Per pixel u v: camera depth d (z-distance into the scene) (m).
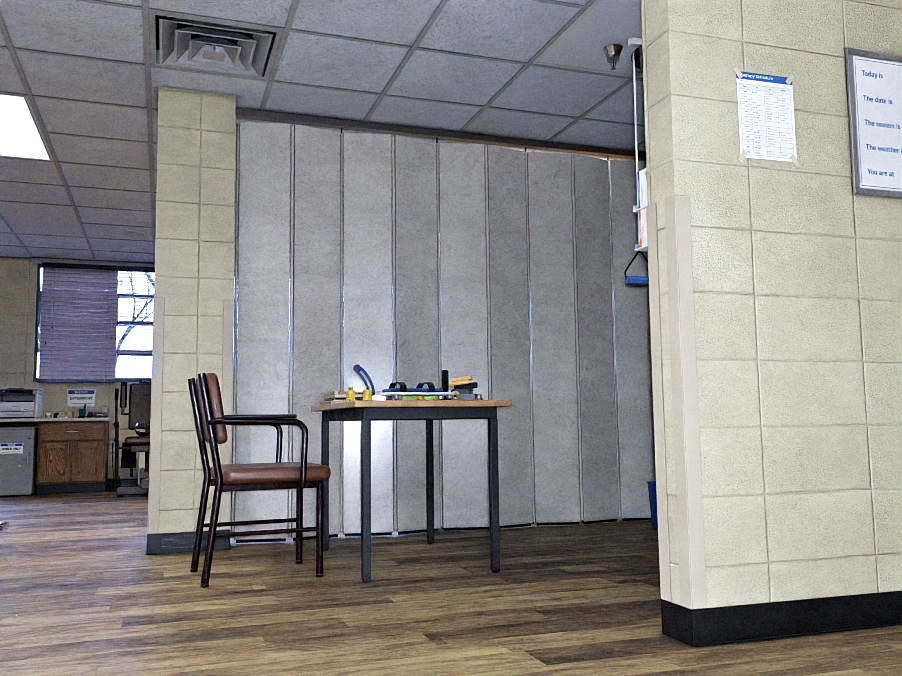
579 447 5.273
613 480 5.386
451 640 2.498
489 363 5.128
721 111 2.627
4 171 5.997
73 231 7.825
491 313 5.168
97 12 3.724
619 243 5.572
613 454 5.406
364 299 4.946
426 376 5.033
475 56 4.186
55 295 9.030
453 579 3.470
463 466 5.044
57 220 7.408
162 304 4.414
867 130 2.804
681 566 2.462
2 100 4.707
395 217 5.029
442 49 4.115
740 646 2.403
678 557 2.483
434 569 3.713
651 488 4.990
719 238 2.578
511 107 4.879
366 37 3.980
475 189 5.228
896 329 2.771
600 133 5.336
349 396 3.688
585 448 5.292
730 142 2.627
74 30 3.893
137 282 9.340
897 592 2.658
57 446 8.384
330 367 4.853
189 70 4.317
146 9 3.688
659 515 2.574
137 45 4.044
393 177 5.044
